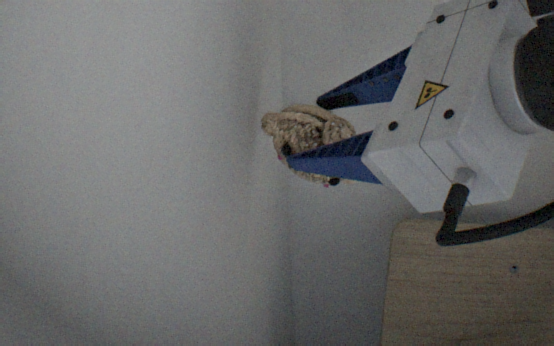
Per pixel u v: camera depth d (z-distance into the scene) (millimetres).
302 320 1328
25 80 293
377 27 874
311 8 866
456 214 592
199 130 566
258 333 932
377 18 865
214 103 606
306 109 744
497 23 651
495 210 1068
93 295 379
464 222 1051
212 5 574
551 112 601
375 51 898
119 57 392
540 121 610
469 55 645
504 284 1008
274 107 904
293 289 1261
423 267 1023
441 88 638
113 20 380
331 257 1185
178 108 507
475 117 609
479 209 1070
